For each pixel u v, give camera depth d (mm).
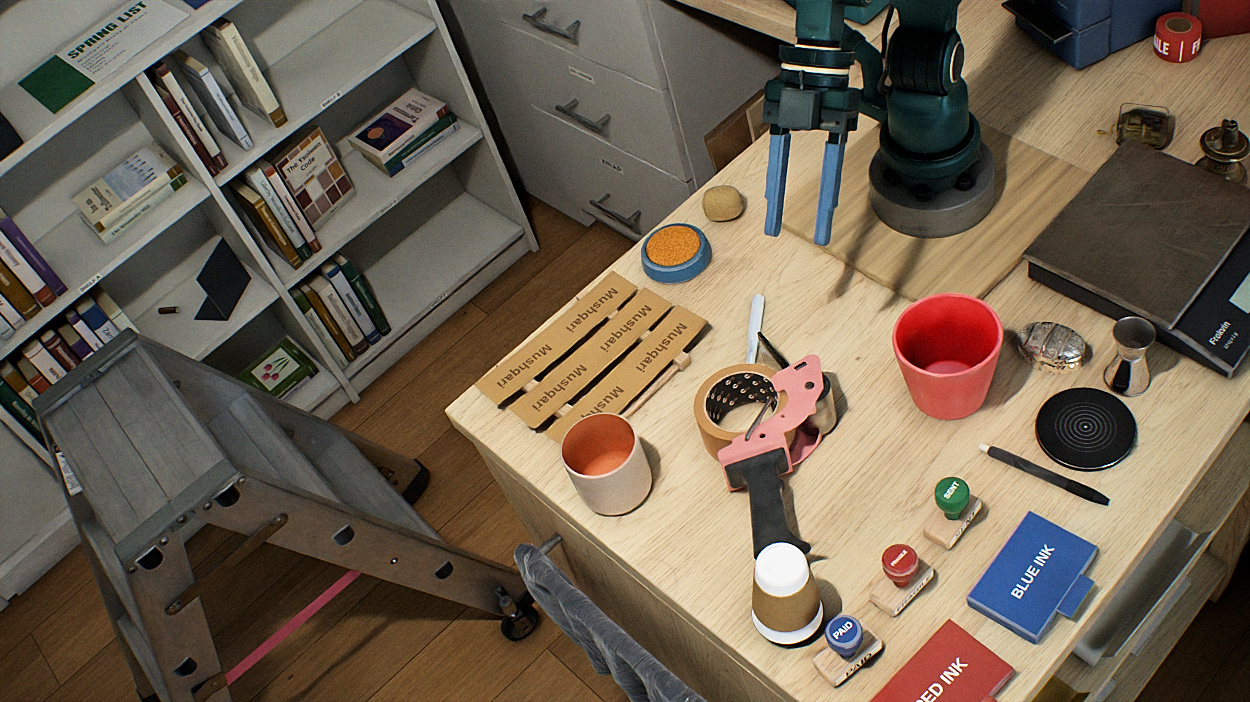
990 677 939
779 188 1060
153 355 1790
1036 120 1383
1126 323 1076
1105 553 1003
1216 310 1101
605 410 1233
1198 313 1101
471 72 2677
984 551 1036
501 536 2274
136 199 2068
